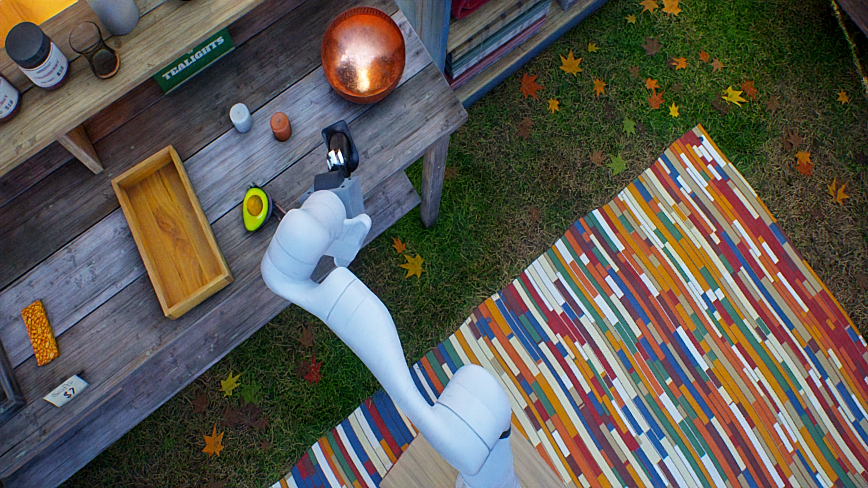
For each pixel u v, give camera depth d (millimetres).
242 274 1350
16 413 1265
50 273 1340
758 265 2167
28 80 1234
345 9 1525
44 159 1405
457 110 1463
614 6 2415
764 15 2421
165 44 1263
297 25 1510
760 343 2098
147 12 1282
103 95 1230
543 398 2033
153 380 1805
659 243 2178
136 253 1356
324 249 831
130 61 1251
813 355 2093
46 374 1286
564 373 2054
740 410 2040
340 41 1448
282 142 1431
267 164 1417
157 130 1431
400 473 1423
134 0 1287
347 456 1970
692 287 2141
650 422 2023
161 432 1975
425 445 1440
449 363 2053
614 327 2098
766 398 2052
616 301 2121
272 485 1947
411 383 781
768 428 2028
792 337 2106
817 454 2011
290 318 2080
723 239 2187
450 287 2115
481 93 2275
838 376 2077
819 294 2146
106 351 1301
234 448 1969
